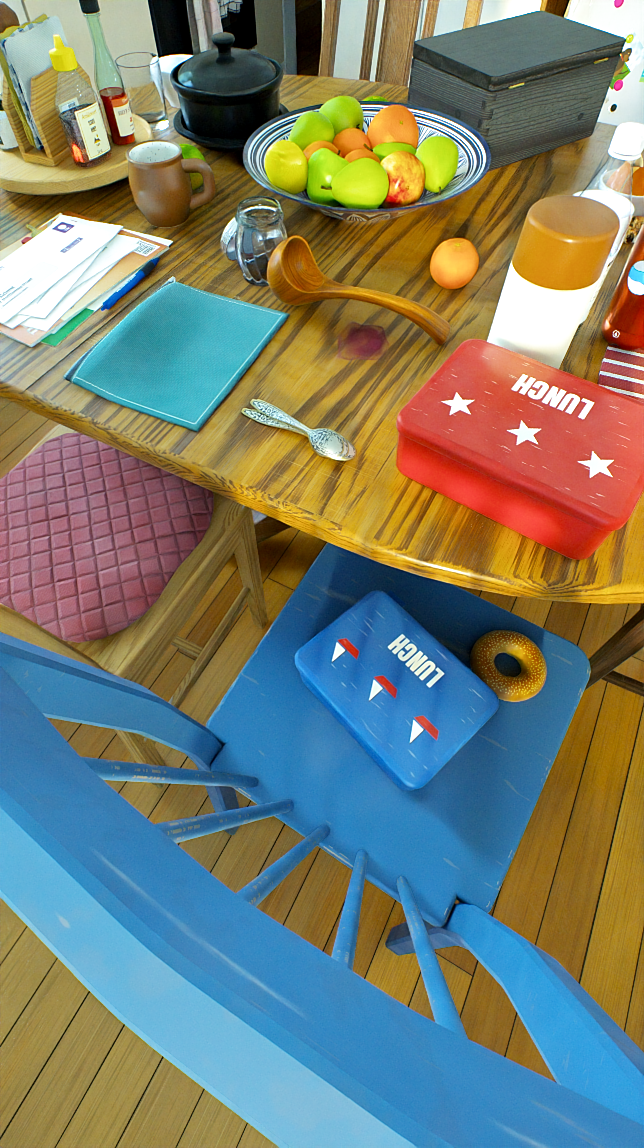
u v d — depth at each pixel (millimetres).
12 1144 841
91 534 854
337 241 814
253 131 937
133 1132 846
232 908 205
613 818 1074
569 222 494
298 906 1002
